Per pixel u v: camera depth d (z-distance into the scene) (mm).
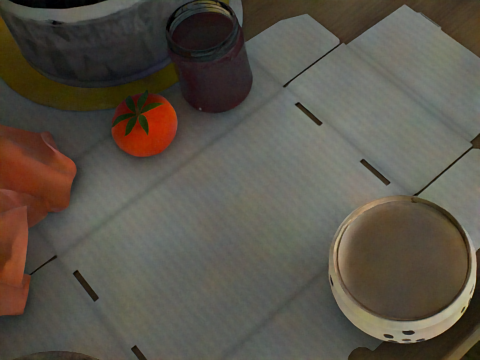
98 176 714
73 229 685
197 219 680
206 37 700
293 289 637
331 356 603
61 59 742
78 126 748
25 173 696
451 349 602
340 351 605
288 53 777
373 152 704
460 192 674
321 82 753
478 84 736
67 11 684
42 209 664
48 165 700
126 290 648
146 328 628
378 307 607
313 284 638
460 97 730
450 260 615
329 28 795
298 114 734
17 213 633
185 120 742
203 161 714
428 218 619
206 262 657
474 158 692
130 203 696
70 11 685
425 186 681
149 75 774
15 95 776
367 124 721
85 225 687
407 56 762
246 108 744
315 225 668
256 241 664
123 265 662
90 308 642
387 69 756
